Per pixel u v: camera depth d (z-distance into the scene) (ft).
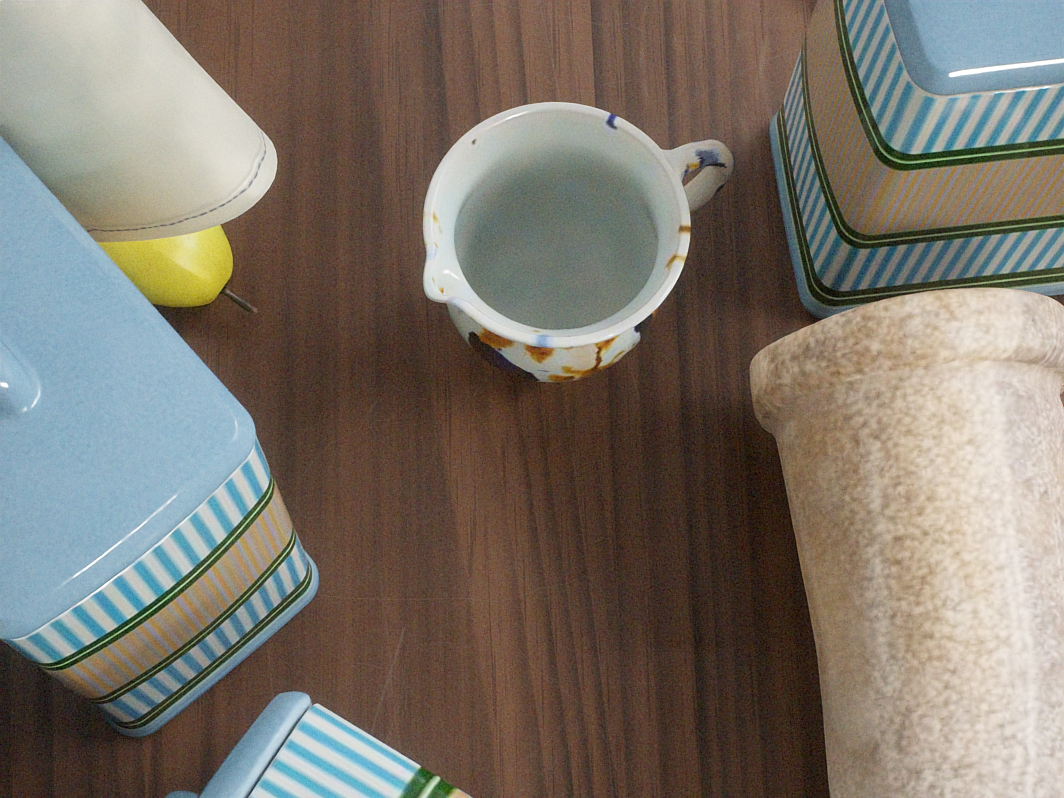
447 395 2.094
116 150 1.606
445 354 2.110
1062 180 1.810
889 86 1.654
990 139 1.695
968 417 1.766
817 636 1.853
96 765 1.960
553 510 2.055
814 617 1.855
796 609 2.024
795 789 1.964
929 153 1.708
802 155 2.008
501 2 2.252
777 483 2.068
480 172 1.933
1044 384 1.827
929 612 1.735
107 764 1.960
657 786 1.962
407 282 2.136
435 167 2.182
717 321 2.128
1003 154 1.731
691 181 2.021
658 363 2.110
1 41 1.460
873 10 1.655
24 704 1.978
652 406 2.094
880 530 1.770
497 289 2.101
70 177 1.653
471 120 2.202
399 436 2.078
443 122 2.201
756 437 2.085
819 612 1.838
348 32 2.236
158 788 1.953
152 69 1.547
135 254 2.005
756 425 2.089
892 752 1.729
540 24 2.244
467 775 1.963
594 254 2.108
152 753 1.965
